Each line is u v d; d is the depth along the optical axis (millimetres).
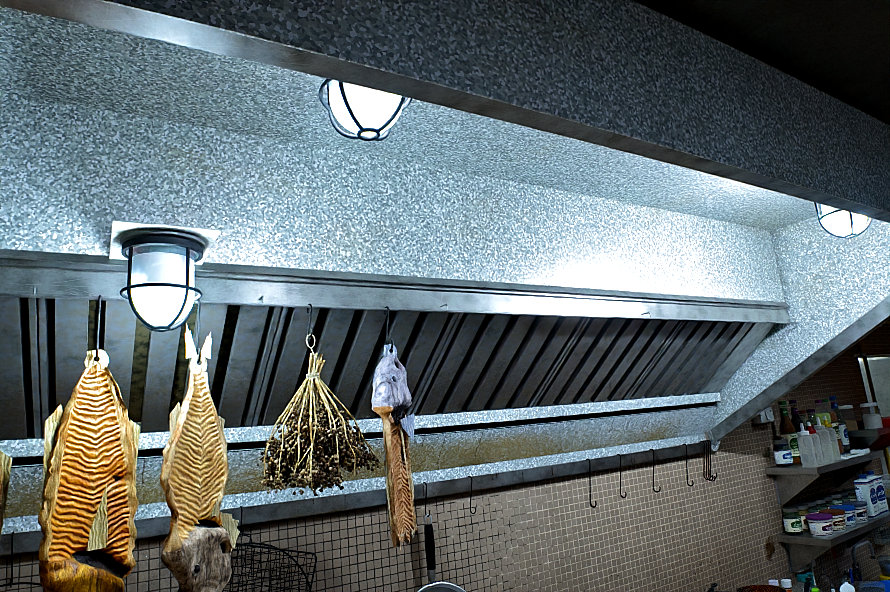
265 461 1058
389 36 643
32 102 1024
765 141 1044
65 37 883
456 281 1408
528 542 1883
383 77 642
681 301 1845
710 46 1025
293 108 1150
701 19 1286
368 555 1605
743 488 2518
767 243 2224
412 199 1407
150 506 1357
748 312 2031
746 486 2532
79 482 886
